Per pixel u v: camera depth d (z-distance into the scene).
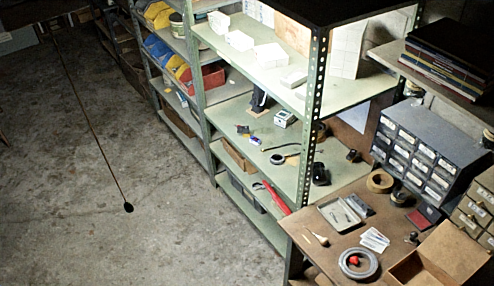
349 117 2.022
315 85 1.323
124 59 3.739
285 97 1.561
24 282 2.497
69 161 3.272
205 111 2.420
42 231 2.787
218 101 2.482
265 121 2.339
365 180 1.958
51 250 2.674
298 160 2.118
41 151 3.367
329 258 1.668
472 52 1.084
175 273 2.543
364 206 1.811
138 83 3.703
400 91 1.643
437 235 1.550
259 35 1.900
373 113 1.851
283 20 1.775
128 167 3.204
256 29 1.943
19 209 2.930
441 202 1.504
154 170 3.173
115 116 3.652
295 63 1.723
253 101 2.287
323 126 2.173
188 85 2.560
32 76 4.195
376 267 1.594
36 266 2.584
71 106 3.786
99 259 2.623
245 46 1.794
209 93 2.541
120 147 3.367
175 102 2.986
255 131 2.283
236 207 2.899
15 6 0.418
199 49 2.259
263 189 2.388
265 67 1.688
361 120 1.951
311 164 1.660
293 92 1.582
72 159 3.287
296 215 1.830
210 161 2.786
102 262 2.606
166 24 2.500
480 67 1.031
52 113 3.725
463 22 1.257
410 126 1.500
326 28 1.169
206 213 2.870
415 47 1.169
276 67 1.705
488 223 1.337
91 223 2.831
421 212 1.809
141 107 3.728
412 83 1.260
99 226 2.812
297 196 1.856
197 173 3.137
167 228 2.789
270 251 2.637
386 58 1.275
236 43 1.792
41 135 3.512
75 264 2.596
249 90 2.549
